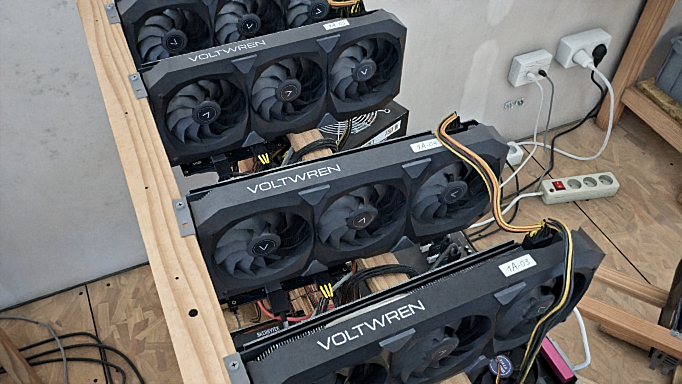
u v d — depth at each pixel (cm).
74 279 145.1
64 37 103.5
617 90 178.1
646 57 169.7
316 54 64.1
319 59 64.7
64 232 133.6
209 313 43.9
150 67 61.2
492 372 71.8
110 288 147.2
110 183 129.5
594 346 140.0
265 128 68.3
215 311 44.0
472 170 57.7
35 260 135.7
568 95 178.8
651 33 162.8
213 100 63.2
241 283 55.0
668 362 107.1
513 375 72.0
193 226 48.9
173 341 42.4
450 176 56.4
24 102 108.6
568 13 153.6
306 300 83.9
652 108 170.4
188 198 50.3
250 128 67.7
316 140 68.9
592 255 46.2
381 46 67.7
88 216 133.3
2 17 97.0
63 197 126.9
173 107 61.5
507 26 147.5
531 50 157.5
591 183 170.4
